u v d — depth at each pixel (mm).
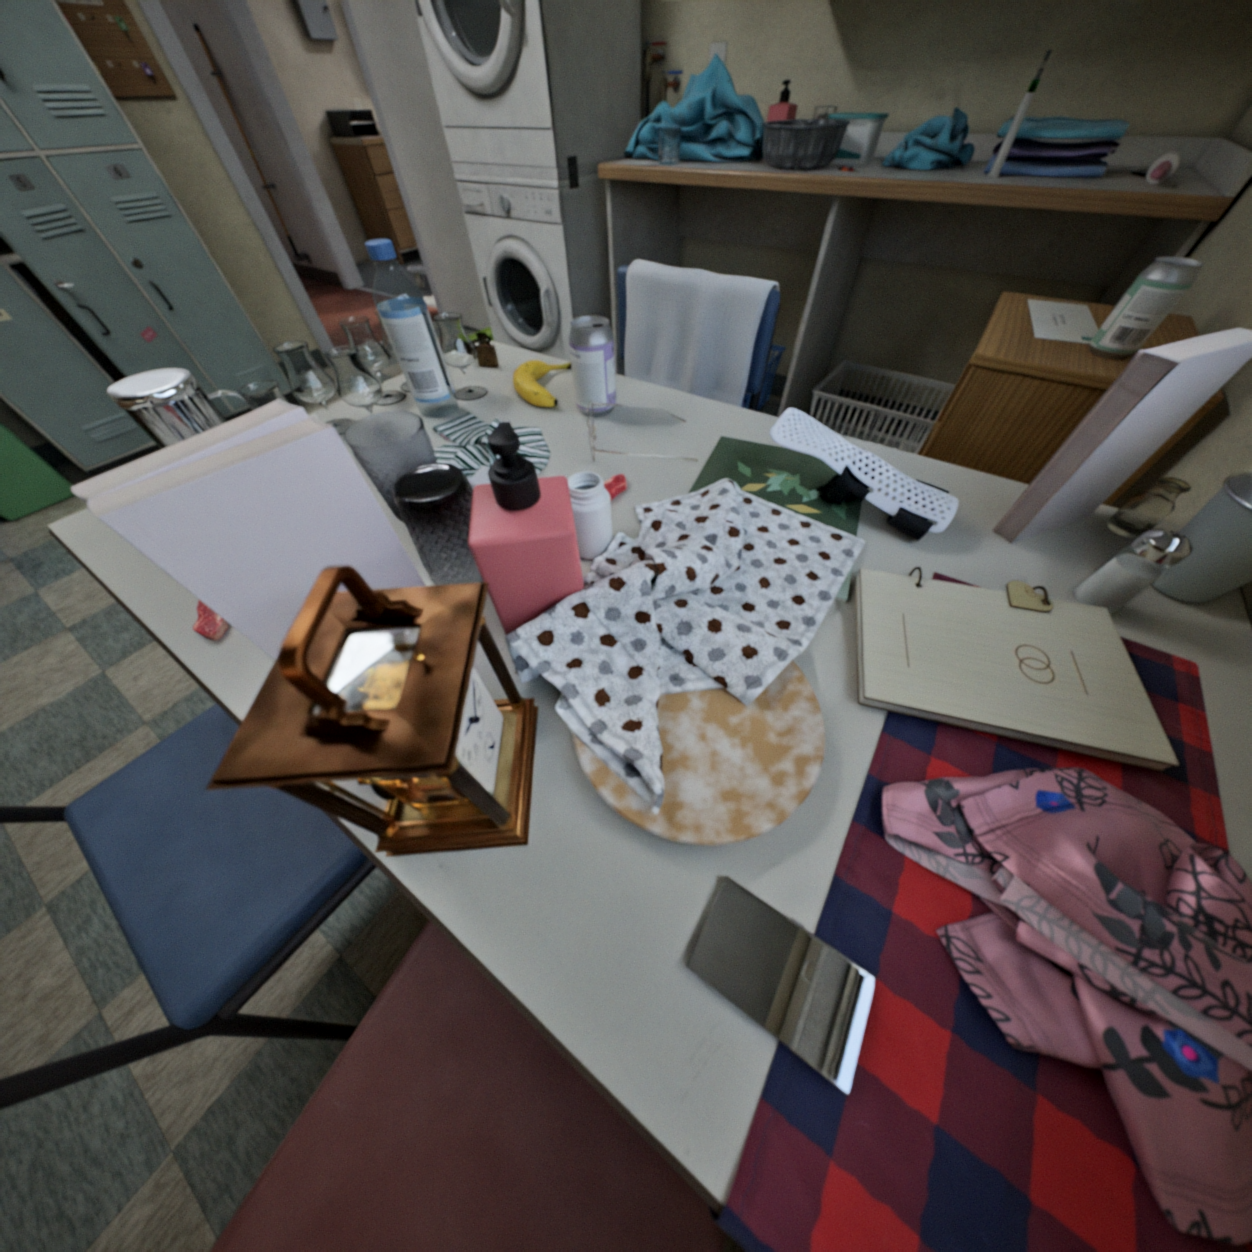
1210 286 881
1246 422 593
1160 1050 208
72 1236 644
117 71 1691
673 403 705
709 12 1591
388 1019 440
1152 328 665
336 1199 369
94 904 909
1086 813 271
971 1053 229
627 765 314
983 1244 191
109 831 557
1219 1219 188
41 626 1393
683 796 306
